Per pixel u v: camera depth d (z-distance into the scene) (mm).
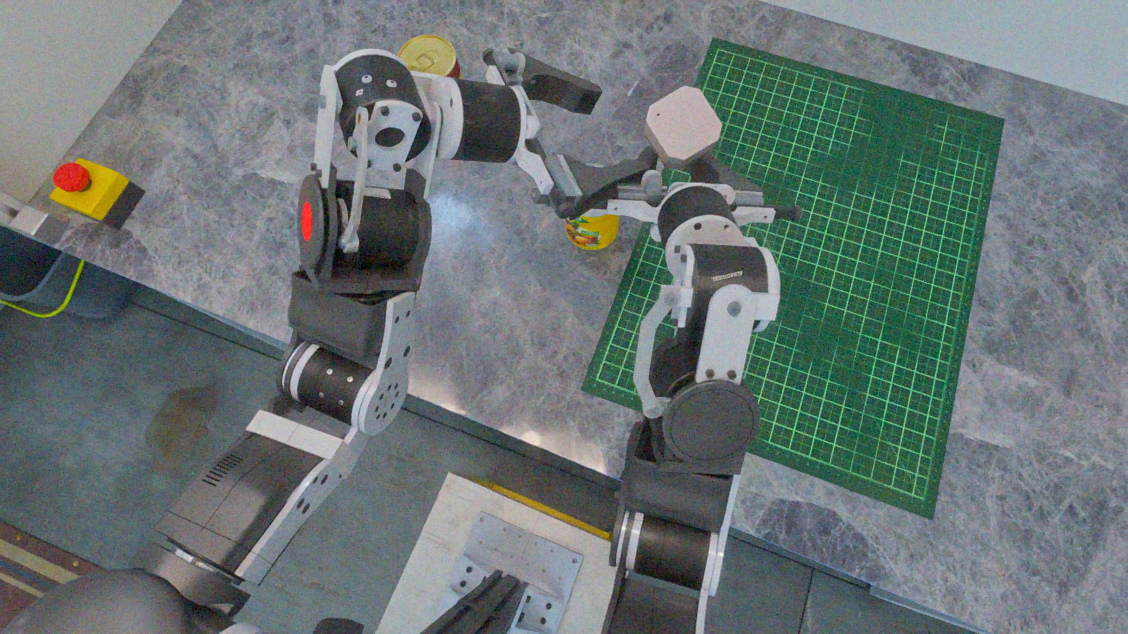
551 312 777
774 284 350
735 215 446
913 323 760
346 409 437
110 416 1569
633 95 881
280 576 1437
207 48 924
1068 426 718
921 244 794
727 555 1432
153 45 928
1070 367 741
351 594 1422
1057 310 764
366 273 418
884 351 749
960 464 707
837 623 1382
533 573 986
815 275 783
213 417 1562
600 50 908
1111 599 658
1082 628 650
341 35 927
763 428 722
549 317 775
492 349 763
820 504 696
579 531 1014
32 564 1453
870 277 781
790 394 735
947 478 702
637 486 409
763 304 346
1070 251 790
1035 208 810
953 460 708
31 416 1573
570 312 776
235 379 1594
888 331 757
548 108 877
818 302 771
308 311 415
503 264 800
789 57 897
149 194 844
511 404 740
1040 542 678
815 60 895
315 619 1406
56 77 820
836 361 746
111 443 1546
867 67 889
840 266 787
